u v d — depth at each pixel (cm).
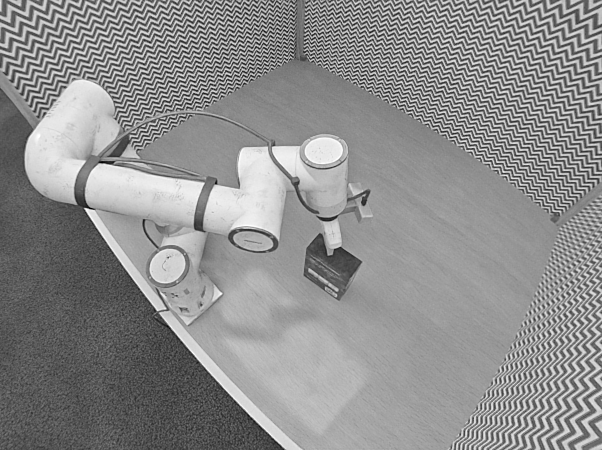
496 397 70.9
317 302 93.6
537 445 45.1
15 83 69.2
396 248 102.9
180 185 45.6
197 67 118.5
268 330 89.2
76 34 74.0
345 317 91.4
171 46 102.8
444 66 107.9
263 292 95.0
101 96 51.5
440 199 113.4
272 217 46.8
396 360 84.9
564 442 41.1
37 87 74.7
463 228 107.2
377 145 126.4
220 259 100.1
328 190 52.3
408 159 123.0
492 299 93.7
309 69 153.7
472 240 104.8
